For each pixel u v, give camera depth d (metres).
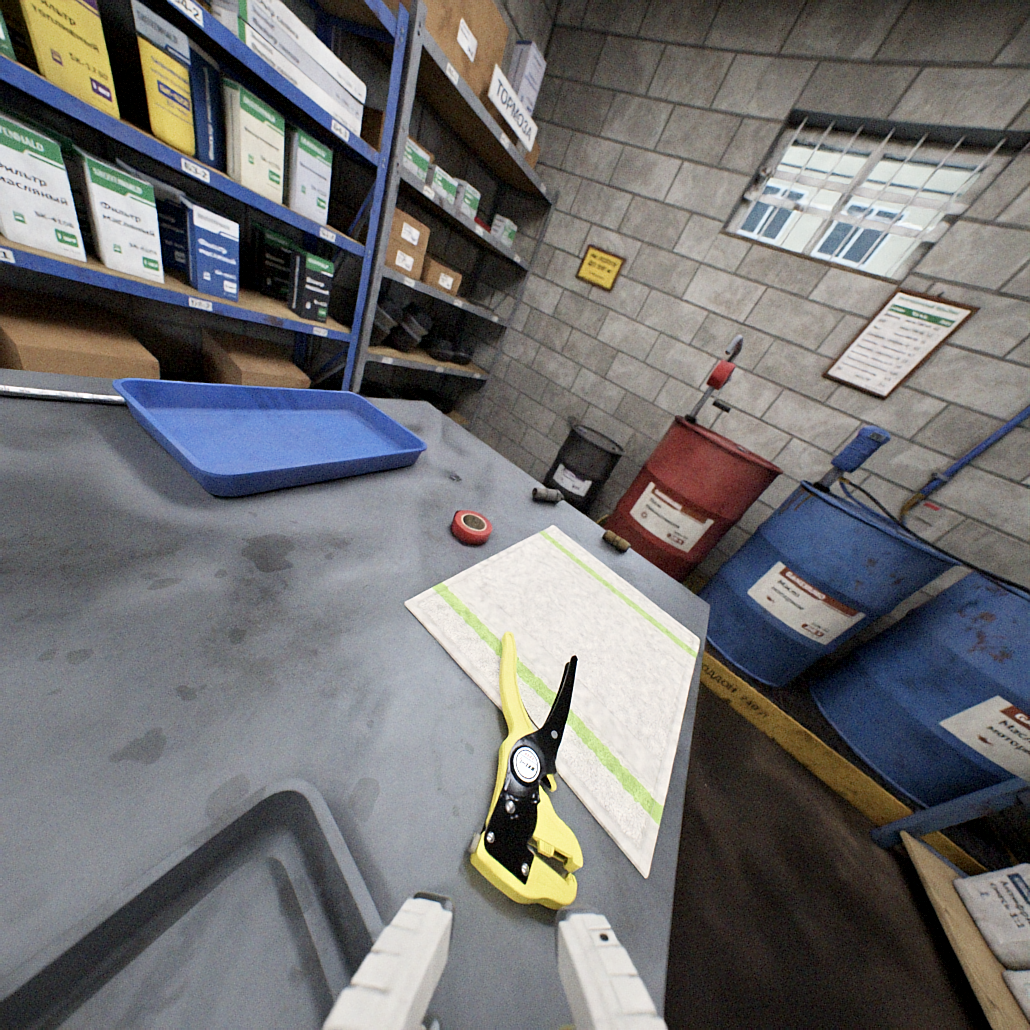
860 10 1.649
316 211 1.490
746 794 1.360
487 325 2.919
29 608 0.237
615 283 2.340
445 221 2.380
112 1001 0.150
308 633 0.292
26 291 1.354
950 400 1.702
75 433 0.364
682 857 1.085
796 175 1.855
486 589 0.418
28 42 0.991
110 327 1.388
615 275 2.322
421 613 0.350
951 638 1.438
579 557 0.571
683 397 2.264
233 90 1.211
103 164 1.089
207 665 0.246
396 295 2.425
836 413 1.903
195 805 0.195
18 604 0.237
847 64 1.685
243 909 0.174
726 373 1.695
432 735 0.268
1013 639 1.317
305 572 0.338
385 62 1.735
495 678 0.326
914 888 1.364
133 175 1.157
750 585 1.690
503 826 0.229
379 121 1.670
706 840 1.157
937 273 1.651
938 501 1.784
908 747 1.478
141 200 1.161
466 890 0.210
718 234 2.014
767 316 1.970
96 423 0.385
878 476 1.873
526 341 2.761
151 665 0.235
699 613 0.593
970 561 1.775
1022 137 1.527
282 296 1.775
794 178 1.860
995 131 1.539
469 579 0.419
